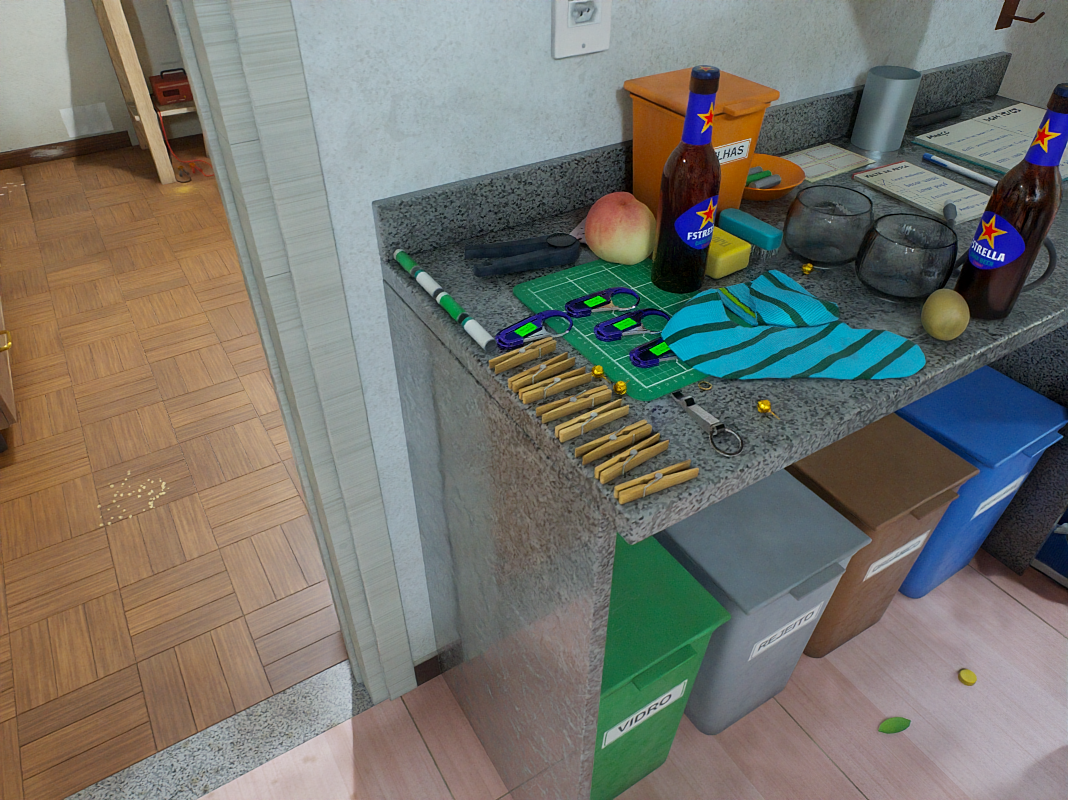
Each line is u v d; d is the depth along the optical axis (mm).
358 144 817
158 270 2708
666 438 650
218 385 2185
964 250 914
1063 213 993
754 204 1016
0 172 3405
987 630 1545
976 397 1442
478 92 858
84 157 3543
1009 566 1664
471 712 1342
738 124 874
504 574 901
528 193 947
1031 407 1418
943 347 755
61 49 3310
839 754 1348
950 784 1307
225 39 698
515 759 1173
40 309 2506
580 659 775
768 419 670
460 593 1118
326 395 964
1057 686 1449
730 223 909
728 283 854
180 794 1296
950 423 1383
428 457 1017
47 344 2348
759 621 1125
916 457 1313
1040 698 1430
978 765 1332
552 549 739
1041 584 1634
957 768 1328
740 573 1120
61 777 1319
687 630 1044
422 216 885
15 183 3310
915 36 1201
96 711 1413
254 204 794
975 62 1292
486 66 847
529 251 898
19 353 2311
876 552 1272
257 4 688
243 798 1291
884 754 1347
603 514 616
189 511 1804
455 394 833
